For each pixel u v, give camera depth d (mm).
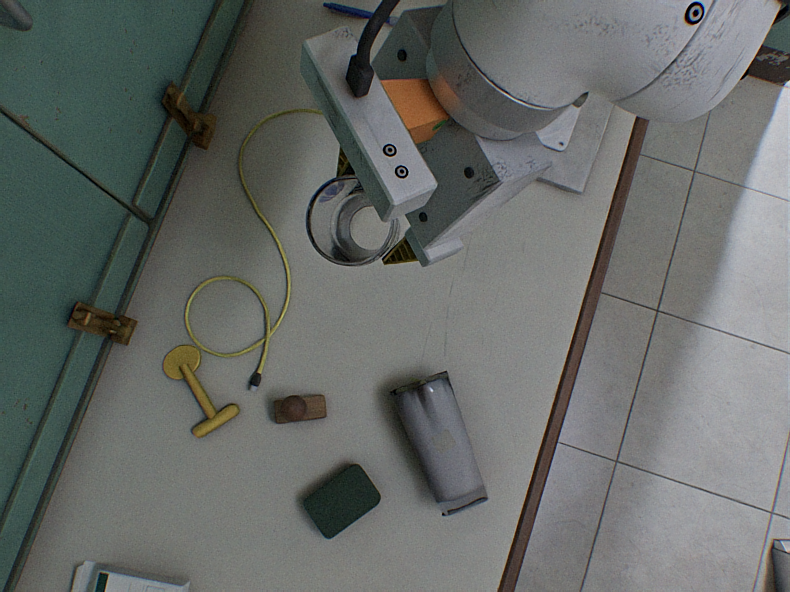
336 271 786
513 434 752
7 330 583
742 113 1779
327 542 733
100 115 617
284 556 731
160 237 795
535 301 779
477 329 773
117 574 702
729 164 1754
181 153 802
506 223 795
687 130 1771
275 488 743
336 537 734
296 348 771
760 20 260
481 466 746
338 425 755
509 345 770
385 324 775
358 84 287
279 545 733
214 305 780
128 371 767
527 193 802
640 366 1663
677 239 1719
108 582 700
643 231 1723
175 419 757
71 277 657
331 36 302
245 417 757
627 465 1624
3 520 667
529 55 269
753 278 1700
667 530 1594
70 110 571
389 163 293
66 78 552
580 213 797
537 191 802
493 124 307
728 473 1616
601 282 783
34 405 664
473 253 789
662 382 1655
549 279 783
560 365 766
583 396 1650
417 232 390
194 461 749
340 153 446
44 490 734
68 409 719
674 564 1580
